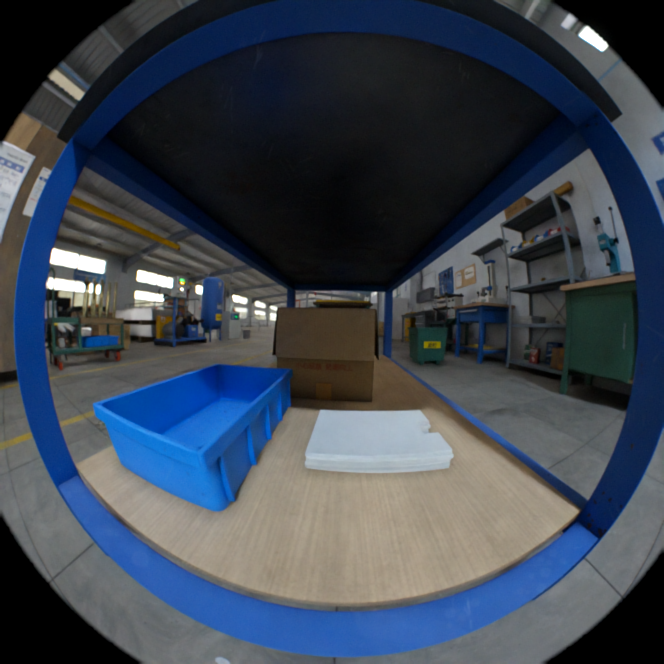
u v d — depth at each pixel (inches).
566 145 3.13
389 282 52.45
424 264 29.89
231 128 7.21
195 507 5.21
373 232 23.75
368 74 4.48
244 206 16.77
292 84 4.98
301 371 21.33
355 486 8.43
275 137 8.79
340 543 4.93
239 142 8.59
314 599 2.39
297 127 8.18
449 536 4.58
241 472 7.74
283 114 7.01
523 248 55.21
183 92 3.25
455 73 3.26
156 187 9.19
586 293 23.69
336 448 10.25
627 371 11.52
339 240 26.72
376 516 6.35
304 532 5.38
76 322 27.97
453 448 11.10
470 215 14.75
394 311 238.47
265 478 8.48
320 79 4.83
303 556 4.19
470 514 5.42
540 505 4.06
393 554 4.26
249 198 15.53
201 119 5.70
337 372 21.11
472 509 5.67
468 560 3.13
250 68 3.41
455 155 9.30
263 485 7.91
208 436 11.16
